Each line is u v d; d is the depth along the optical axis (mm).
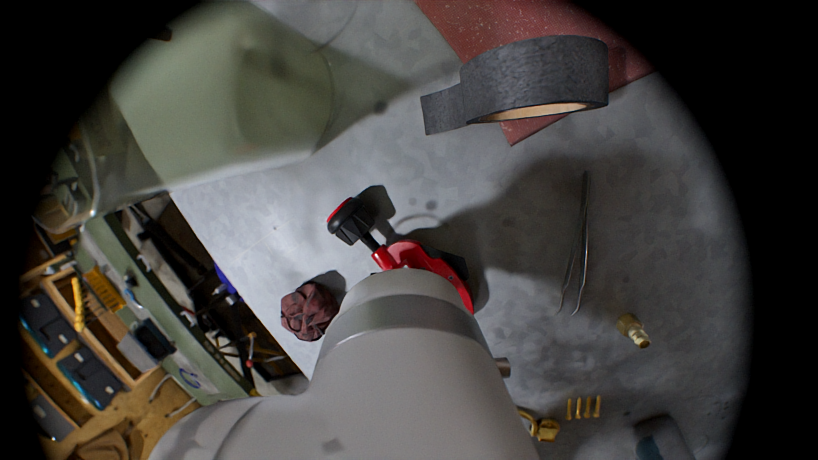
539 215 164
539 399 262
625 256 159
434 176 169
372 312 87
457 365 66
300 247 232
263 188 207
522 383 255
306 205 207
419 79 136
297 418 59
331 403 61
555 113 114
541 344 222
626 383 219
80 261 1057
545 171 147
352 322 87
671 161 116
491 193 165
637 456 236
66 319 1795
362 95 149
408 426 50
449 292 127
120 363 2420
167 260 1539
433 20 112
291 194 204
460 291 192
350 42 130
